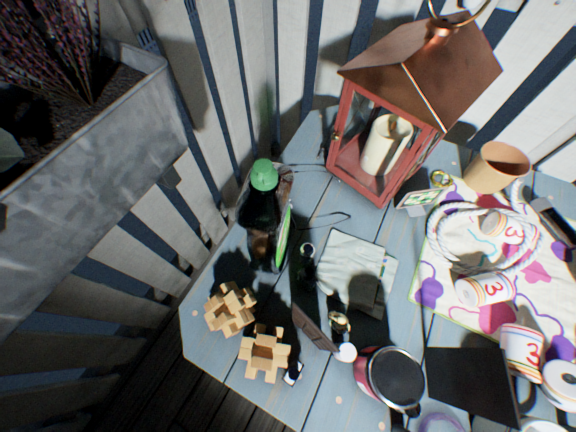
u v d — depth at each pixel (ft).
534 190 1.903
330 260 1.652
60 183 0.920
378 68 1.122
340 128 1.575
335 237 1.720
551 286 1.574
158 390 3.321
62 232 1.021
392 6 2.000
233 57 2.450
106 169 1.062
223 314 1.279
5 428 2.020
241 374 1.380
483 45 1.241
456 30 1.079
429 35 1.119
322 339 0.957
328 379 1.367
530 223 1.604
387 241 1.725
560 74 1.827
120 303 2.587
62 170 0.904
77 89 0.979
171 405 3.247
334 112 2.294
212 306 1.319
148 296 3.259
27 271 0.970
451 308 1.522
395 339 1.452
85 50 0.852
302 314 0.988
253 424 3.154
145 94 1.054
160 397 3.286
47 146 0.987
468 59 1.191
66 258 1.099
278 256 1.357
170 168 1.295
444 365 1.233
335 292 1.545
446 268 1.634
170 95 1.174
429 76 1.089
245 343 1.272
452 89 1.132
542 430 1.128
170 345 3.560
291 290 1.581
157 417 3.192
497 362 0.938
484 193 1.868
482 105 2.227
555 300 1.536
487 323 1.483
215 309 1.357
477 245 1.699
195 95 2.235
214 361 1.408
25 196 0.838
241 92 2.816
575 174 2.288
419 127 1.198
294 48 2.684
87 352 2.475
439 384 1.252
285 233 1.447
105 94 1.135
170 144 1.332
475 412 1.009
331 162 1.868
